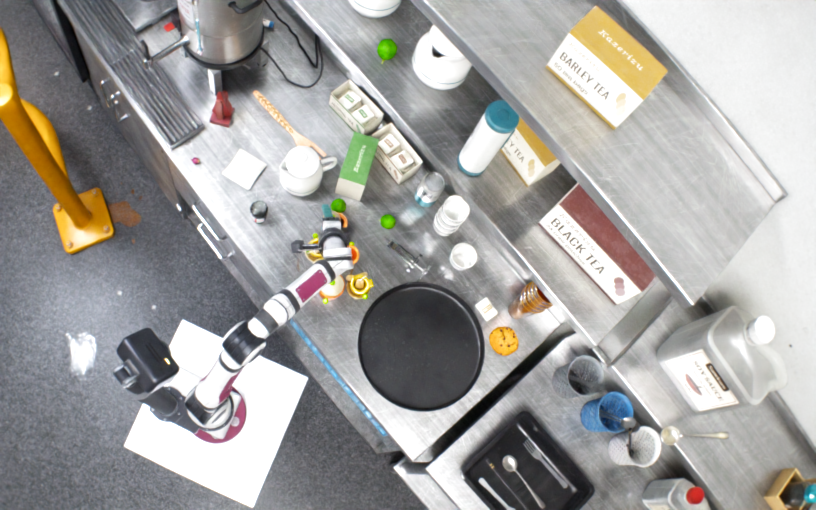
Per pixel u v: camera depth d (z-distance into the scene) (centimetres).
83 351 250.4
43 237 260.3
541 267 132.6
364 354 181.0
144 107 187.9
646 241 99.7
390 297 187.1
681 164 105.5
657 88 109.4
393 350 182.8
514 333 190.0
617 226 102.2
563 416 190.8
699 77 107.3
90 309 256.0
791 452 135.7
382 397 178.9
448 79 133.8
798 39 86.2
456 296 189.5
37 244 258.9
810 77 88.3
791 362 127.7
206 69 198.1
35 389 241.7
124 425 245.4
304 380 184.8
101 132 278.9
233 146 192.3
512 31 106.7
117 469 239.6
